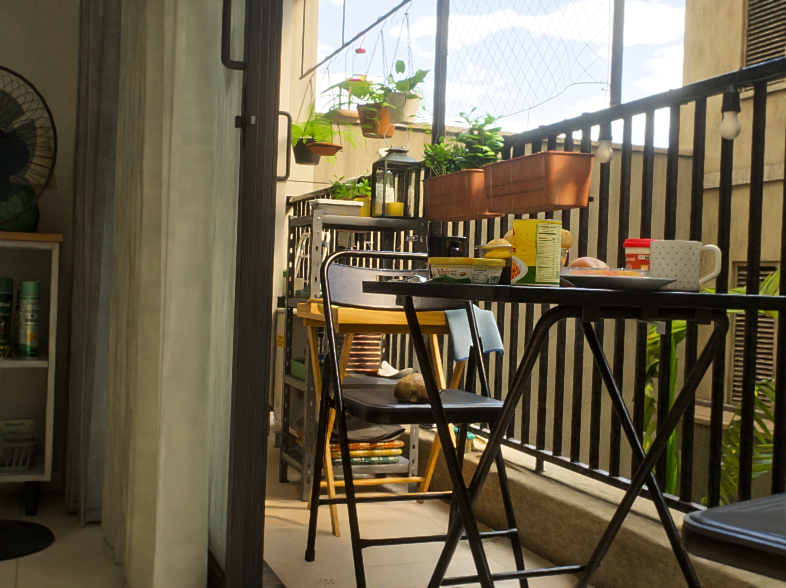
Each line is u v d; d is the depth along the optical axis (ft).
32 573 7.342
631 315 4.947
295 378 10.586
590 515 7.609
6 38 9.772
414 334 6.047
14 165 7.598
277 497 10.204
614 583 7.275
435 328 9.043
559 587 7.477
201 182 6.418
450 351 11.259
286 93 13.585
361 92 13.331
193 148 6.393
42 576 7.279
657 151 26.177
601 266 6.325
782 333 6.251
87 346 8.525
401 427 10.503
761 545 3.450
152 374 6.496
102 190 8.537
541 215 25.044
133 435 6.676
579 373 8.610
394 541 6.858
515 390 5.033
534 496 8.460
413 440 10.476
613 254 25.857
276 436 13.179
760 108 6.526
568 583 7.587
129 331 7.029
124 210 7.438
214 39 6.515
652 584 6.831
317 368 9.442
